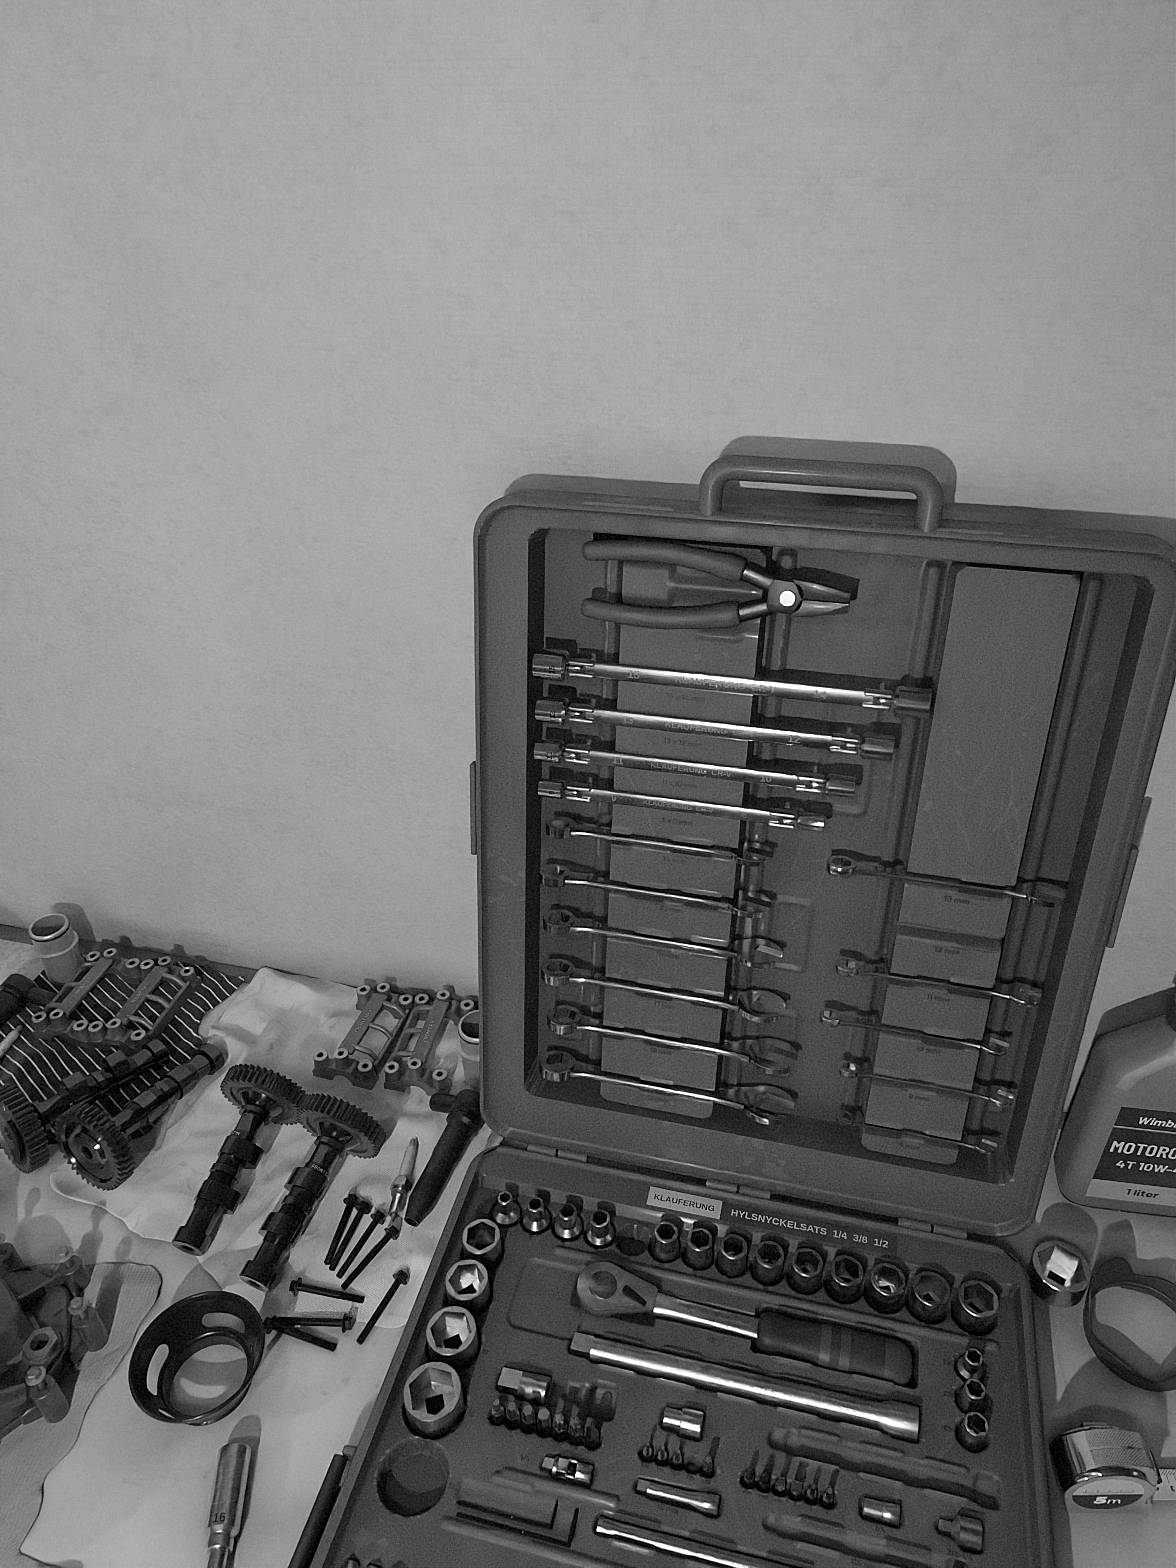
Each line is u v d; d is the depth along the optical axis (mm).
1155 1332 839
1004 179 612
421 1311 815
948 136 607
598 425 748
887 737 731
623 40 618
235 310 764
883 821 788
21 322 809
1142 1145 867
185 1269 894
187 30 669
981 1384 765
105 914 1189
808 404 707
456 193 685
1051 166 603
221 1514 726
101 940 1218
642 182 657
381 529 835
